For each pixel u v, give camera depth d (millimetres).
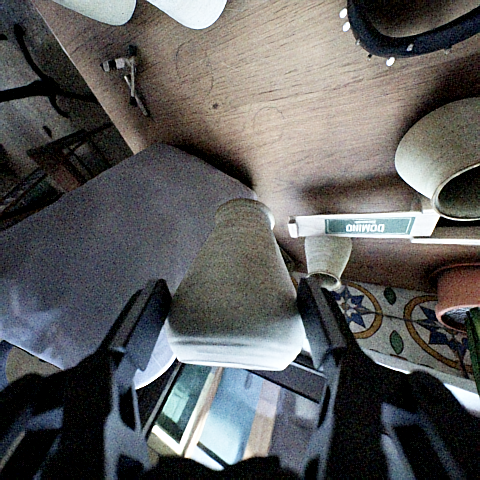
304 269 514
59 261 181
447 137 166
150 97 318
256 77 243
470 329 296
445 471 53
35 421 55
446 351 361
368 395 53
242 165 347
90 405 52
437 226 276
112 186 243
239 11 206
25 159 2264
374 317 437
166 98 308
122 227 219
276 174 334
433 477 52
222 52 237
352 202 318
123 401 67
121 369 66
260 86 248
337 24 187
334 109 236
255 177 355
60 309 165
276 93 247
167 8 168
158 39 253
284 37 207
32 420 54
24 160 2294
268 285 95
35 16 991
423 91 198
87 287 177
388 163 257
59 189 2537
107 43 281
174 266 214
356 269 435
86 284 178
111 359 63
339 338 67
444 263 337
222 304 84
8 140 2080
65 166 1161
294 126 267
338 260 317
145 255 209
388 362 348
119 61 273
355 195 307
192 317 85
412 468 53
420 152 185
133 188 253
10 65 1296
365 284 498
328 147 271
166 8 168
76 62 322
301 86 232
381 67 196
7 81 1419
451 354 356
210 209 280
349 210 331
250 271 98
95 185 245
